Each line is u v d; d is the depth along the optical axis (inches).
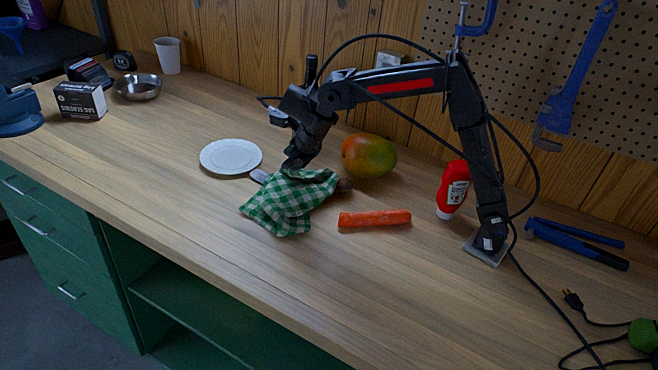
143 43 65.24
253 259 34.87
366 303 32.52
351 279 34.22
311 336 30.83
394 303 32.77
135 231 36.69
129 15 63.52
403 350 29.70
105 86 54.24
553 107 37.14
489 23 36.75
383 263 35.90
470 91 28.39
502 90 40.86
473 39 39.77
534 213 43.18
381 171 42.98
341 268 35.02
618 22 33.63
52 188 41.18
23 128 45.13
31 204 49.18
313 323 30.71
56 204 45.10
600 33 32.98
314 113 33.22
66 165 42.00
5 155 42.92
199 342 61.83
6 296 69.38
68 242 49.62
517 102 40.74
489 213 34.54
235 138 48.72
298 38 50.64
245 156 45.79
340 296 32.80
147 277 52.25
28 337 64.31
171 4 58.09
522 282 35.72
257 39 53.80
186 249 35.02
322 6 46.90
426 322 31.70
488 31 38.75
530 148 43.48
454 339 30.79
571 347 31.20
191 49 60.68
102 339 65.20
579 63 34.65
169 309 49.05
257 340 47.06
